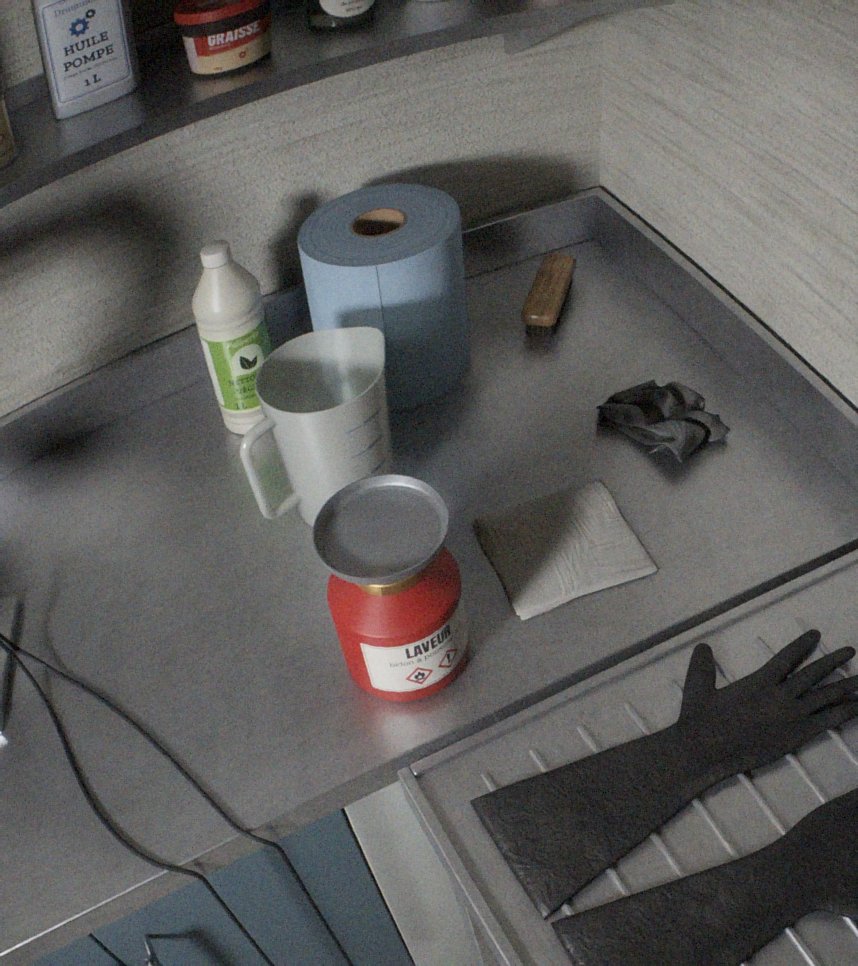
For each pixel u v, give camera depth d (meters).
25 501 1.136
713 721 0.998
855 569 1.121
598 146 1.361
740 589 1.098
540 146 1.310
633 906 0.884
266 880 1.065
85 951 0.962
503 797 0.940
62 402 1.142
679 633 1.088
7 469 1.154
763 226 1.142
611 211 1.373
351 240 1.081
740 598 1.103
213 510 1.132
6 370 1.082
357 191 1.146
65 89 0.761
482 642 1.046
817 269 1.097
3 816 0.902
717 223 1.218
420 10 0.901
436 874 1.277
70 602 1.052
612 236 1.404
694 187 1.220
